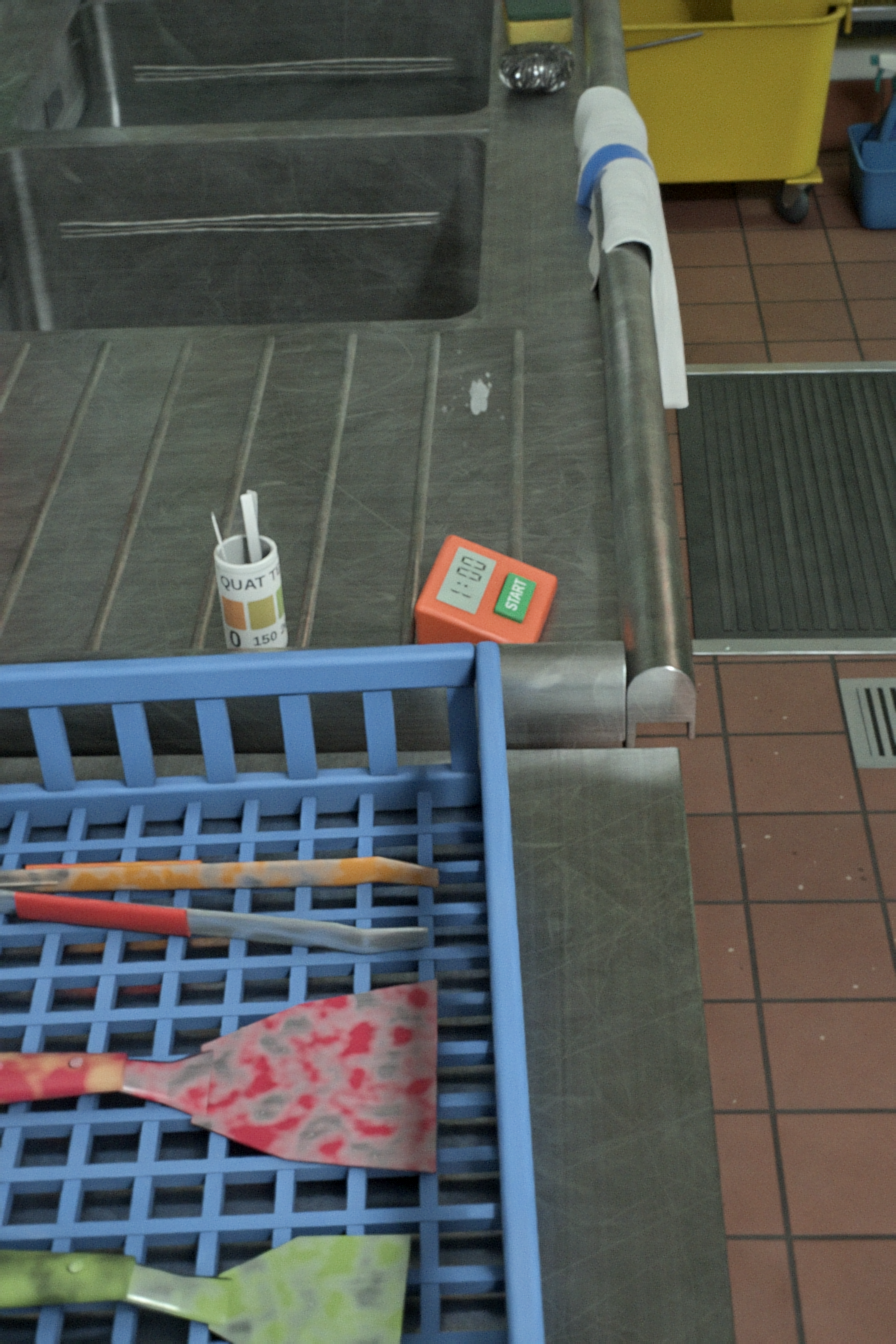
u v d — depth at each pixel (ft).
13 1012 2.989
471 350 4.692
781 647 8.431
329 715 3.504
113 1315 2.540
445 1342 2.431
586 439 4.321
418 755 3.448
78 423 4.473
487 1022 2.925
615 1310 2.510
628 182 5.129
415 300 6.176
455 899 3.145
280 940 3.003
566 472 4.210
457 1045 2.829
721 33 11.150
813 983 6.839
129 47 7.136
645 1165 2.696
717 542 9.127
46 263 6.141
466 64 7.131
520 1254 2.193
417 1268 2.577
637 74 11.325
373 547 4.005
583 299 4.887
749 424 10.014
